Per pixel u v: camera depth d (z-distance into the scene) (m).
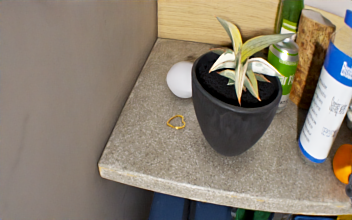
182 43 0.669
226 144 0.319
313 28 0.378
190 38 0.676
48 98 0.222
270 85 0.337
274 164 0.355
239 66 0.286
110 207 0.436
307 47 0.402
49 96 0.224
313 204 0.299
